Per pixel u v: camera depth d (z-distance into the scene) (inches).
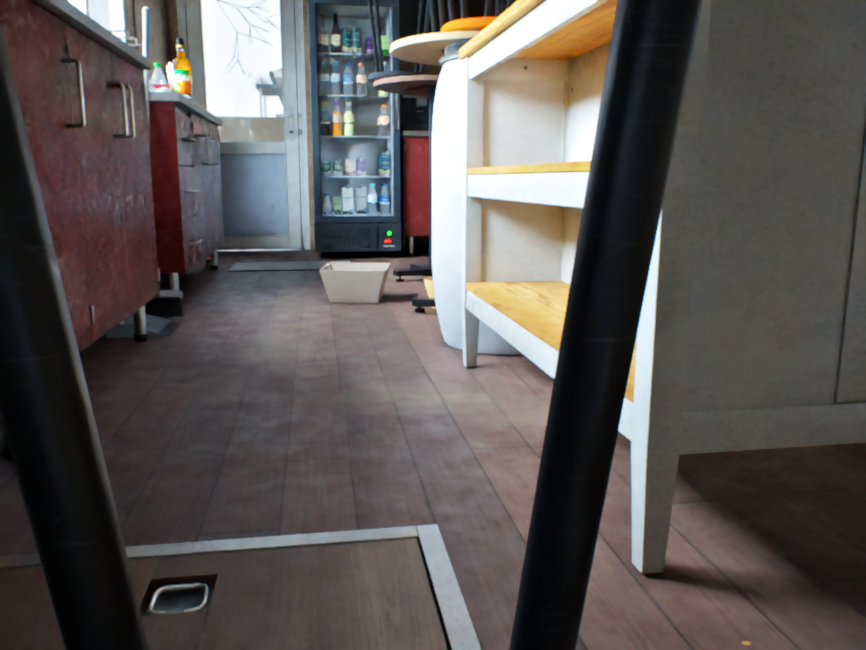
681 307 37.53
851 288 39.04
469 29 99.40
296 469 55.43
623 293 8.11
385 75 147.12
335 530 45.81
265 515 47.84
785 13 35.75
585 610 37.34
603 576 40.55
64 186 63.62
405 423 65.91
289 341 99.15
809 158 37.42
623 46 7.60
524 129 80.94
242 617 36.63
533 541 9.25
